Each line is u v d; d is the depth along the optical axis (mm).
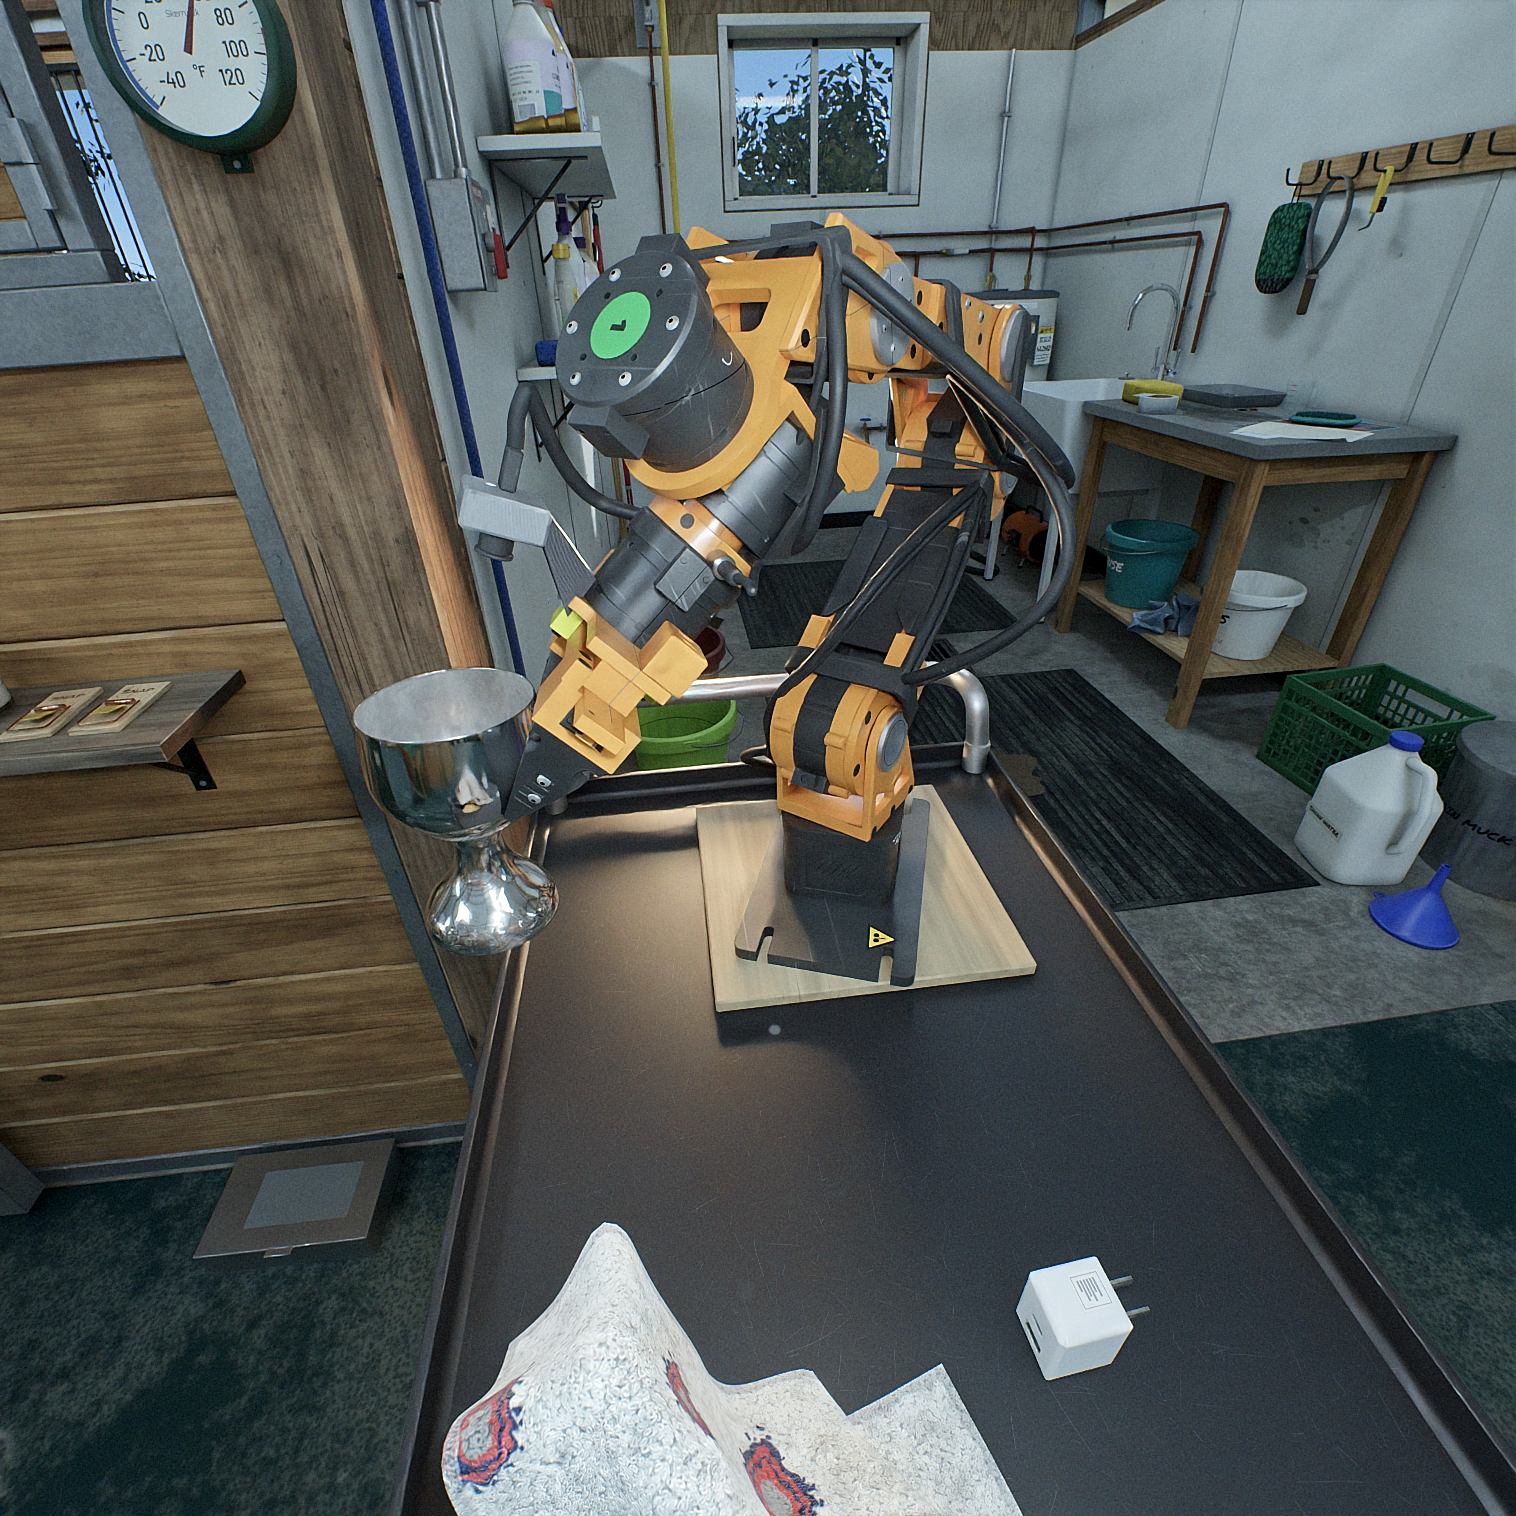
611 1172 416
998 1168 409
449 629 831
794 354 288
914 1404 320
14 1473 941
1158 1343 337
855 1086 455
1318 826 1804
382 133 734
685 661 309
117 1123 1216
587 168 1401
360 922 1047
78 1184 1272
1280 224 2342
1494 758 1631
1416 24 1934
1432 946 1587
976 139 3594
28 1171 1210
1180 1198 391
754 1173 412
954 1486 296
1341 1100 1313
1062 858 599
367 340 672
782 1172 412
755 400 289
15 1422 987
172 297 640
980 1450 306
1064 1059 465
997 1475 299
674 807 709
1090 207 3470
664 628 323
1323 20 2198
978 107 3528
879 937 530
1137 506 3353
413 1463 298
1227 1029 1448
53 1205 1239
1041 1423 315
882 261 319
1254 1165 403
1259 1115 405
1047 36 3415
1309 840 1836
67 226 614
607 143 3449
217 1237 1134
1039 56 3448
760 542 341
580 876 630
